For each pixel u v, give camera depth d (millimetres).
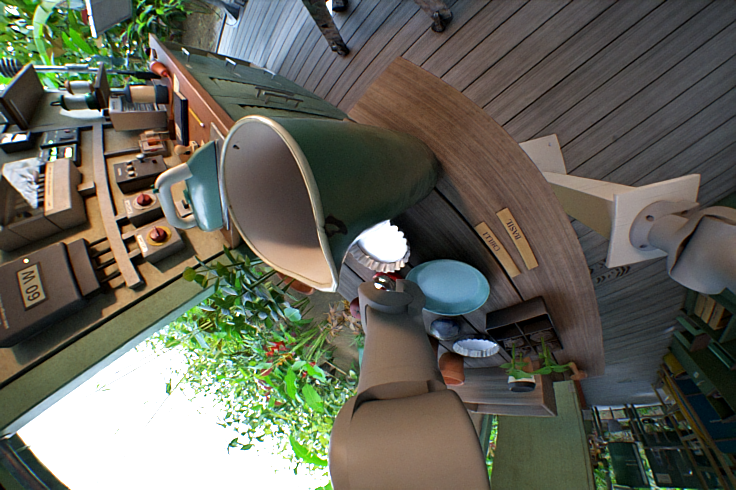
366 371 96
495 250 215
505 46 336
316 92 870
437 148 187
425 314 355
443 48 459
